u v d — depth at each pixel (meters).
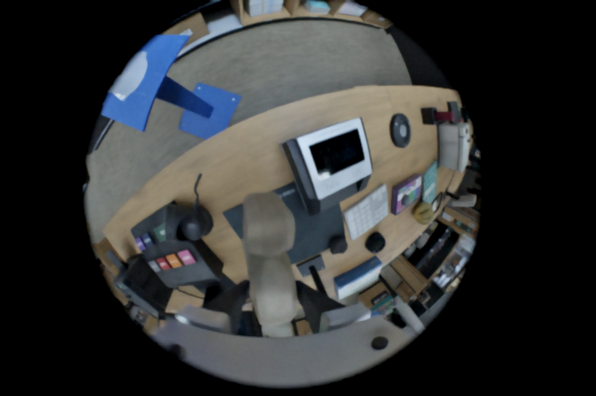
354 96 0.230
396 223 0.394
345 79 0.985
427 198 0.384
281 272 0.095
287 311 0.084
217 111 0.930
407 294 2.903
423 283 0.767
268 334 2.939
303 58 0.873
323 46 0.833
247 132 0.227
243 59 0.807
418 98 0.245
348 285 0.387
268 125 0.229
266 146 0.242
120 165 0.835
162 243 0.233
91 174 0.674
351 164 0.192
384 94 0.233
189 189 0.241
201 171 0.235
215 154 0.230
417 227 0.461
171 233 0.172
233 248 0.305
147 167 0.944
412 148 0.300
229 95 0.902
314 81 0.969
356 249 0.388
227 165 0.241
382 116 0.253
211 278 0.256
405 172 0.323
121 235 0.235
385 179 0.314
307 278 0.395
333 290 0.469
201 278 0.254
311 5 0.472
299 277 0.385
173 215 0.182
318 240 0.334
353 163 0.192
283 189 0.271
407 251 1.227
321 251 0.352
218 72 0.813
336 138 0.176
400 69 0.954
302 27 0.724
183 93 0.463
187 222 0.205
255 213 0.090
